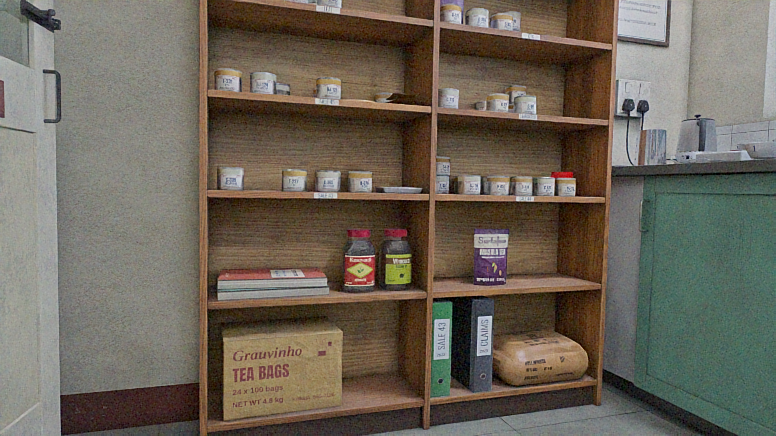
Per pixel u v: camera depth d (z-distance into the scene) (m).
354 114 1.717
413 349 1.794
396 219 1.914
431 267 1.674
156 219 1.662
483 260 1.813
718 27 2.184
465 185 1.740
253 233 1.753
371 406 1.643
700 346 1.676
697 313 1.687
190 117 1.675
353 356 1.893
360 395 1.728
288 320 1.755
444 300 1.748
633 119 2.240
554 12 2.073
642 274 1.899
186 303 1.707
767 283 1.472
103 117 1.596
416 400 1.696
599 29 1.910
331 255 1.844
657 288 1.841
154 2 1.622
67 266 1.590
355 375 1.900
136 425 1.681
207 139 1.496
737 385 1.556
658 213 1.838
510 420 1.789
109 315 1.636
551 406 1.881
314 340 1.596
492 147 2.022
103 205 1.611
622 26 2.183
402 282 1.695
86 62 1.573
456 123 1.893
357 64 1.831
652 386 1.855
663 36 2.255
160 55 1.636
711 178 1.633
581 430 1.724
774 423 1.453
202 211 1.442
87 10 1.565
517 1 2.017
